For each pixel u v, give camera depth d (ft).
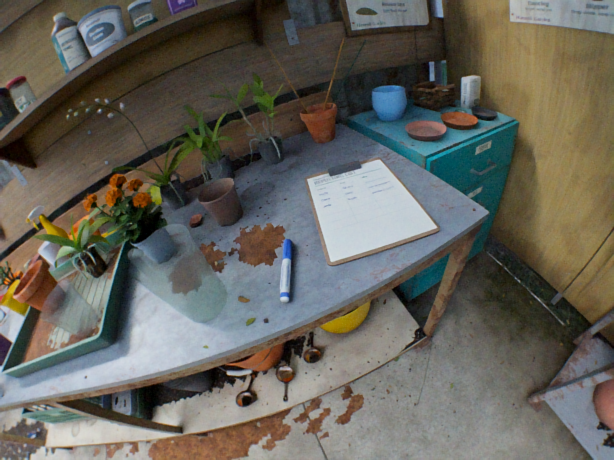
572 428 1.116
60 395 0.776
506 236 3.571
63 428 1.748
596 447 0.822
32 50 1.129
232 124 2.669
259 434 2.480
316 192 1.895
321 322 1.222
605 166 1.506
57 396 0.770
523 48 1.932
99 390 0.908
